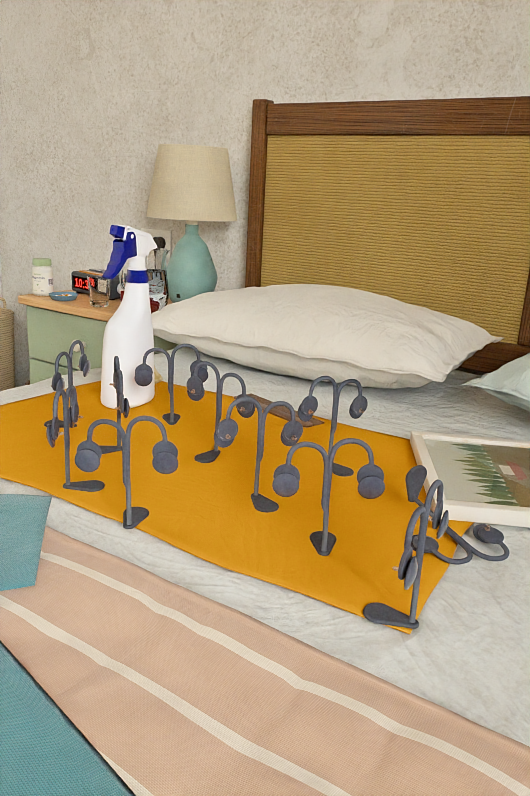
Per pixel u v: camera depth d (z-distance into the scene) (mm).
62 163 2161
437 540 701
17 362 2509
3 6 2159
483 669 518
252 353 1251
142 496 765
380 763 402
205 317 1292
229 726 428
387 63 1524
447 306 1515
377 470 633
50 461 847
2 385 2186
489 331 1475
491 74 1410
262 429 754
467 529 745
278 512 745
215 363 1379
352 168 1572
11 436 922
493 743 425
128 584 561
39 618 520
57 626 513
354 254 1614
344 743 414
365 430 1017
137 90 1932
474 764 402
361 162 1557
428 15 1455
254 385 1240
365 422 1071
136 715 425
